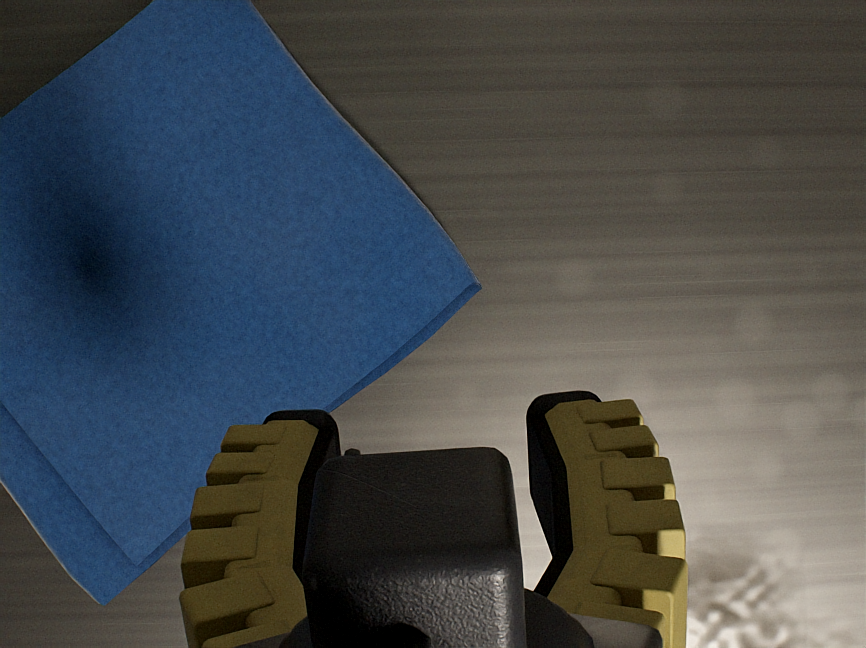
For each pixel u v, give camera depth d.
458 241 0.467
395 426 0.464
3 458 0.447
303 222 0.450
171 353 0.447
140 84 0.448
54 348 0.445
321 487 0.157
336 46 0.467
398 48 0.468
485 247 0.467
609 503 0.216
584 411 0.246
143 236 0.447
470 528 0.146
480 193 0.468
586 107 0.470
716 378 0.469
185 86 0.449
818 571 0.469
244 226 0.449
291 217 0.450
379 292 0.449
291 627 0.192
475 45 0.469
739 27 0.473
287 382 0.449
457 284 0.452
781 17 0.474
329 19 0.467
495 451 0.162
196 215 0.448
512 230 0.468
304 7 0.467
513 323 0.467
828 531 0.469
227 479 0.235
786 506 0.469
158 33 0.449
